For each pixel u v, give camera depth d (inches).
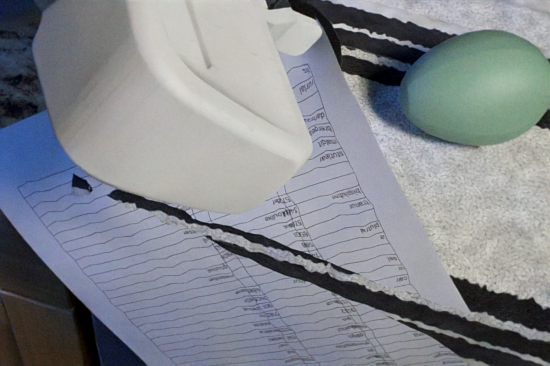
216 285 19.96
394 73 21.02
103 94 11.21
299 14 15.26
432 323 18.85
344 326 19.70
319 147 17.18
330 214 17.91
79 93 11.51
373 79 20.87
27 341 29.87
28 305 27.69
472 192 19.31
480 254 18.38
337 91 16.34
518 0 22.69
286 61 16.77
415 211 18.88
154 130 11.19
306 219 18.16
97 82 11.27
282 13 14.82
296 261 18.76
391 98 20.59
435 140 20.01
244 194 12.43
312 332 20.16
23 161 19.32
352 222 17.83
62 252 20.55
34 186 19.56
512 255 18.42
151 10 11.12
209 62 12.05
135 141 11.31
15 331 29.52
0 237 24.82
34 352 30.42
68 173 19.08
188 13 12.54
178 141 11.34
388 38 21.62
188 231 19.10
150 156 11.48
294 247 18.59
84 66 11.53
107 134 11.33
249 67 12.55
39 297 27.03
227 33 12.69
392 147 19.82
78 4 11.89
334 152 17.09
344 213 17.78
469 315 18.40
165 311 21.11
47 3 13.20
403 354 19.90
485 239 18.61
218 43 12.40
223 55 12.31
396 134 20.02
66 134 11.67
